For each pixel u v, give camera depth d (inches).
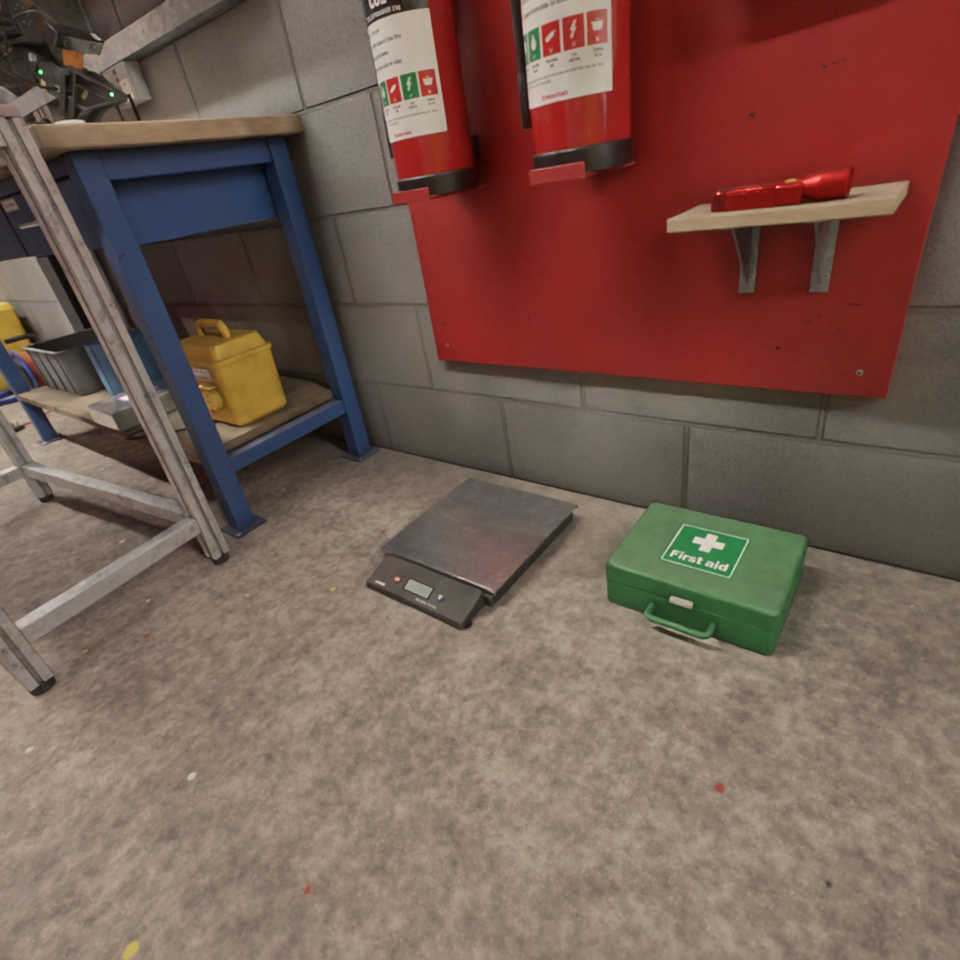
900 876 23.70
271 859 28.15
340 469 65.89
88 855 30.03
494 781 29.75
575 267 41.44
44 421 91.50
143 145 43.16
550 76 29.93
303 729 34.61
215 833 29.80
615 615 38.74
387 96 36.66
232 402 57.14
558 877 25.40
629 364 42.57
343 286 59.23
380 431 67.77
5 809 33.37
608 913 23.97
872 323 32.07
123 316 98.40
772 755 28.64
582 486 52.31
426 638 39.73
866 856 24.42
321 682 37.71
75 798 33.13
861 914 22.82
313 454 70.95
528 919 24.22
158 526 60.83
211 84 56.73
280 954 24.67
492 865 26.25
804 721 29.95
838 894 23.44
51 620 40.85
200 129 45.15
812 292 33.09
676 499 46.66
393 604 43.48
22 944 27.00
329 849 28.09
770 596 33.26
